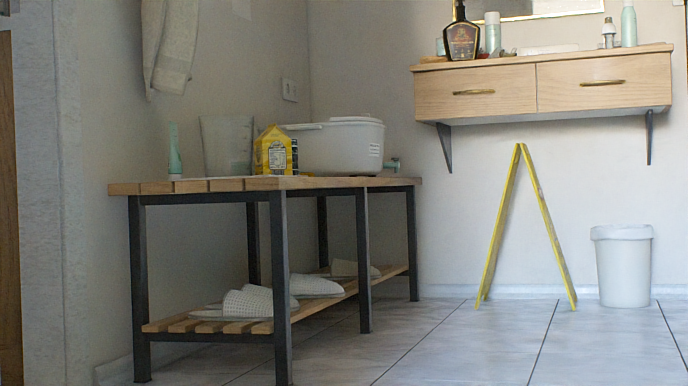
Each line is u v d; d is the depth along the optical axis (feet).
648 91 8.719
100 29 6.406
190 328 6.272
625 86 8.784
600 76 8.856
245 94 8.973
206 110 8.072
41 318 5.885
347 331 8.296
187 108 7.702
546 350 7.025
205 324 6.234
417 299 10.226
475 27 9.400
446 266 10.487
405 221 10.635
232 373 6.589
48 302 5.867
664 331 7.704
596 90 8.869
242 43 8.947
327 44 10.915
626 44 8.805
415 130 10.584
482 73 9.218
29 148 5.899
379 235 10.737
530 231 10.180
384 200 10.712
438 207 10.508
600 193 9.938
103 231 6.345
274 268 6.037
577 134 10.008
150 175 7.030
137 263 6.364
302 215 10.534
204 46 8.081
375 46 10.726
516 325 8.290
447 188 10.472
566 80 8.958
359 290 8.144
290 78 10.300
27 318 5.918
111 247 6.440
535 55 8.993
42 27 5.857
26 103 5.902
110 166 6.466
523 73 9.089
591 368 6.305
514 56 9.170
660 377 5.955
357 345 7.544
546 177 10.118
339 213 10.891
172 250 7.341
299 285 7.510
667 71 8.664
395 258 10.678
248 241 8.482
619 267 9.151
